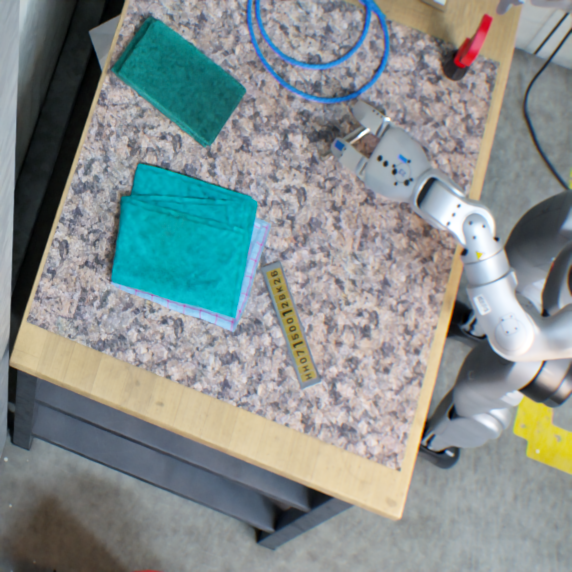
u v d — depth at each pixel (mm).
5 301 1790
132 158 2112
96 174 2105
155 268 2049
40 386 2393
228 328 2042
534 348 1884
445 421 2585
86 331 2047
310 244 2081
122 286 2056
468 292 1908
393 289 2065
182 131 2123
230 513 2660
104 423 2378
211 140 2101
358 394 2027
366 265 2074
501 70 2154
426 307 2059
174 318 2052
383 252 2079
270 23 2168
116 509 2839
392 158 1943
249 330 2049
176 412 2020
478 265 1883
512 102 3061
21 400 2434
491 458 2868
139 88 2121
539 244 2334
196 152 2115
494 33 2169
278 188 2102
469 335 2887
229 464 2362
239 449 2007
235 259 2056
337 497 2015
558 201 2310
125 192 2099
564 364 2191
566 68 3083
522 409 2894
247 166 2110
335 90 2141
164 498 2845
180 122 2108
